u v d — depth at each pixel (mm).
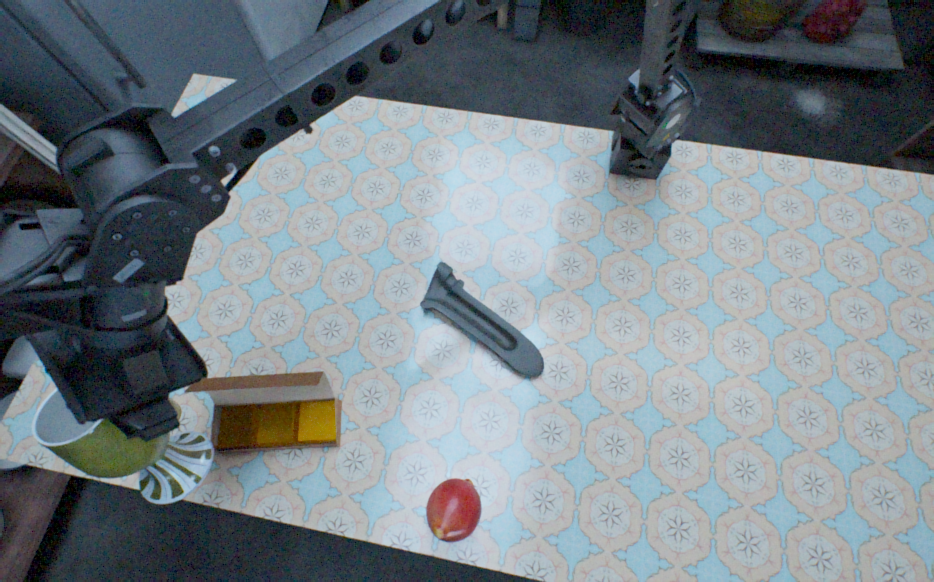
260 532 1323
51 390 699
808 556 598
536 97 1925
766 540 605
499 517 621
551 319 727
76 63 948
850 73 1944
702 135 1834
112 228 263
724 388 681
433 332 722
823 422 660
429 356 708
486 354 707
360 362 706
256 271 769
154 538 1323
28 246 284
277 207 816
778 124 1848
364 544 1307
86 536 1328
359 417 675
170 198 274
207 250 785
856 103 1882
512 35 2066
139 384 352
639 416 668
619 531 612
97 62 982
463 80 1969
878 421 660
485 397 683
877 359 693
